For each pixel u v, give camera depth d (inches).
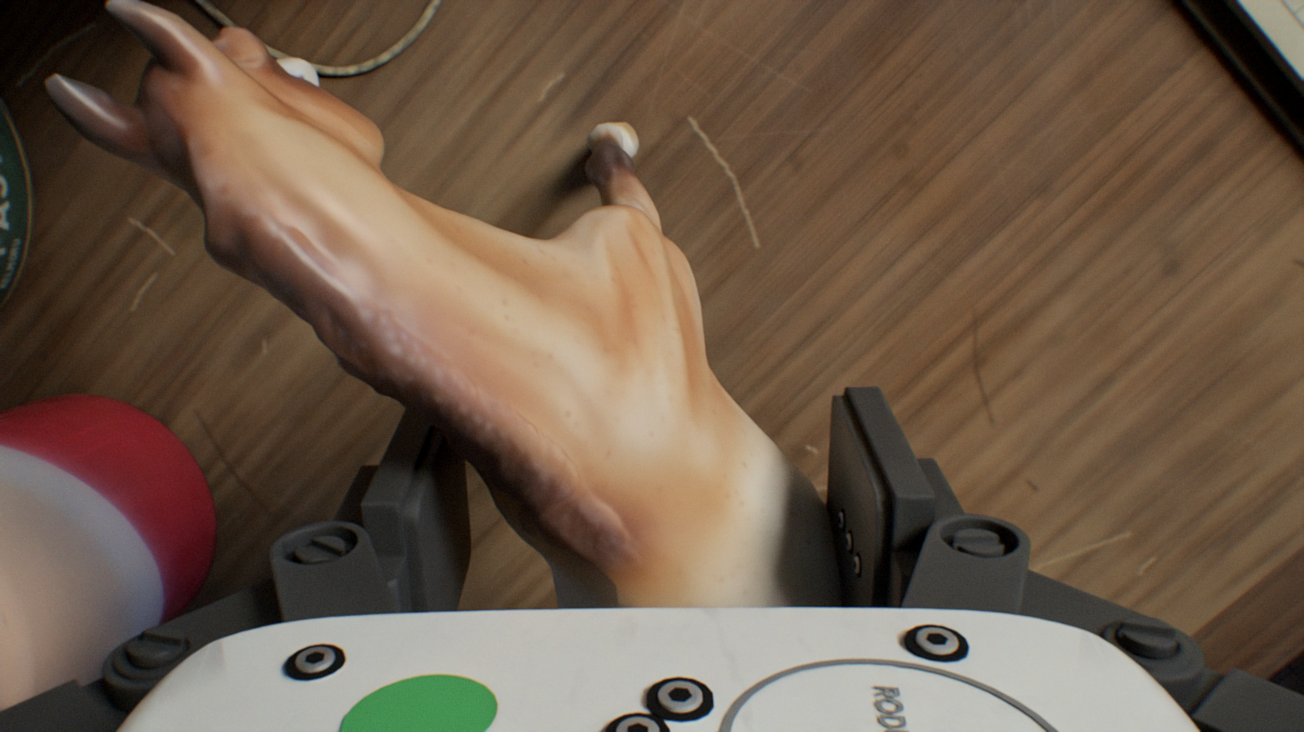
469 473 11.72
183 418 11.98
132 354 11.90
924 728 3.73
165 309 11.76
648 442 6.36
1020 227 10.57
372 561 5.46
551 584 11.86
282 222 5.20
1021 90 10.33
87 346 11.95
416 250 5.50
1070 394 10.82
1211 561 10.98
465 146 11.04
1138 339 10.65
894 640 4.29
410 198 5.83
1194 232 10.40
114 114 5.34
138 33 5.22
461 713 3.82
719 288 11.02
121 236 11.65
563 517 6.19
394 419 11.70
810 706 3.84
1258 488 10.79
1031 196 10.50
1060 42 10.21
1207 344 10.58
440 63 10.91
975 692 3.95
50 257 11.79
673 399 6.54
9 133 11.33
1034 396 10.87
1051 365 10.79
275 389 11.79
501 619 4.51
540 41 10.75
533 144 10.96
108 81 11.34
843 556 6.87
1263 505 10.82
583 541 6.33
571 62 10.76
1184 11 10.03
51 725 4.87
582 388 6.15
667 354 6.68
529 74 10.83
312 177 5.28
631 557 6.44
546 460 5.95
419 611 6.10
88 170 11.55
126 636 10.52
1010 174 10.48
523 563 11.85
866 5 10.34
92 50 11.30
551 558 6.69
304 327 11.62
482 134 11.00
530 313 6.00
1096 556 11.11
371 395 11.68
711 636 4.32
